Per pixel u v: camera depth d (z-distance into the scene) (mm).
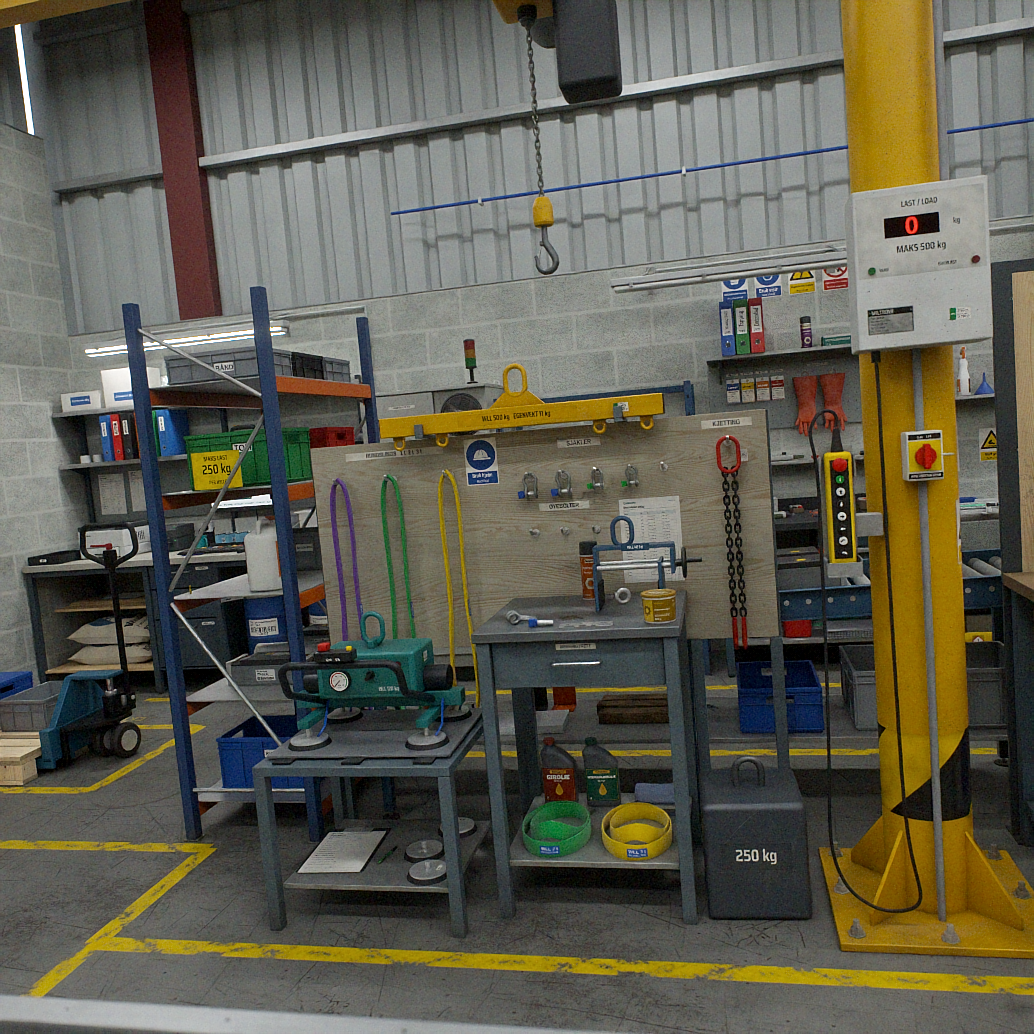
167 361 3512
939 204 2268
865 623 5237
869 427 2559
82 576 6670
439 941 2714
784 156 5441
